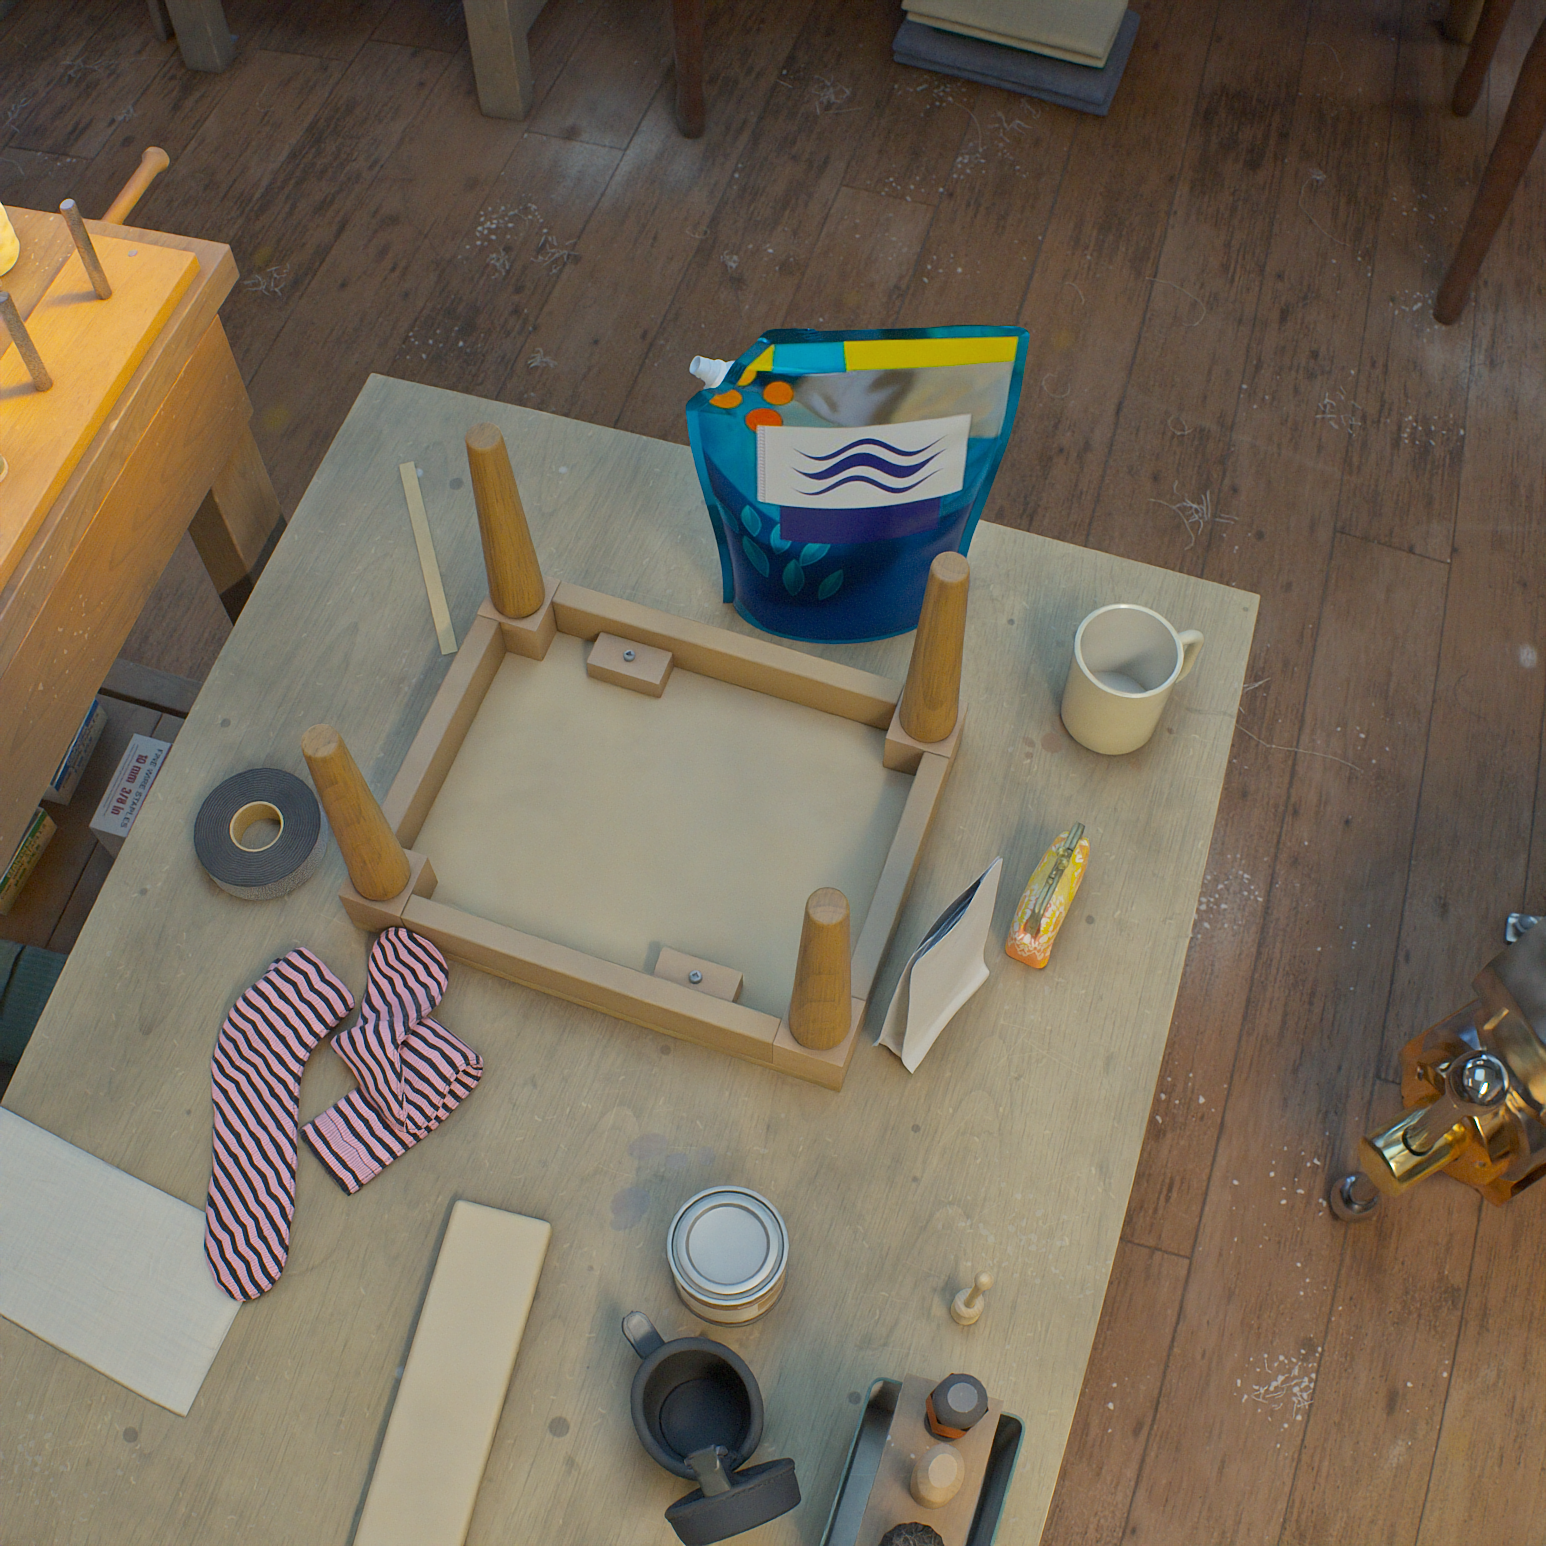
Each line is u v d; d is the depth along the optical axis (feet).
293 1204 3.916
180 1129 4.013
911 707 4.159
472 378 7.648
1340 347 7.744
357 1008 4.155
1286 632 7.031
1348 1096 6.135
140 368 3.980
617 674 4.460
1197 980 6.345
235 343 7.771
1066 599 4.679
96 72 8.723
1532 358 7.742
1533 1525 5.402
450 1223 3.867
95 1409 3.704
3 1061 5.356
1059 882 4.046
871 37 8.716
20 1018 5.310
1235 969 6.363
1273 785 6.710
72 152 8.424
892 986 4.179
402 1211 3.929
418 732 4.286
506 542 4.157
